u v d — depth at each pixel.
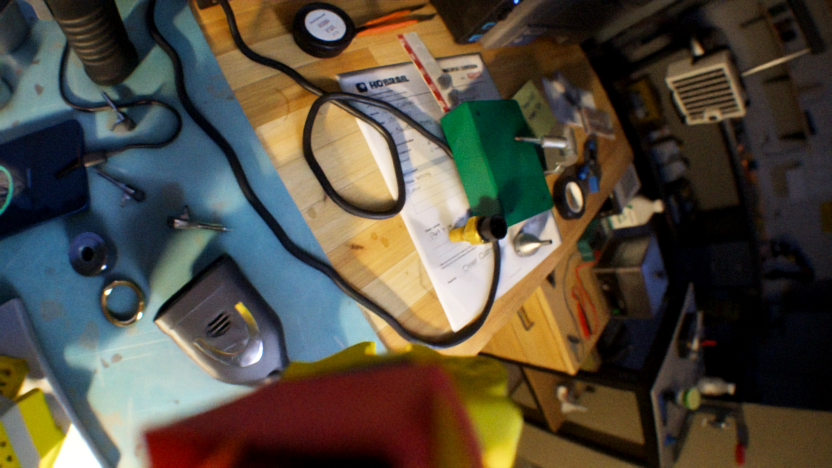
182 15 0.224
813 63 0.886
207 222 0.221
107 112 0.193
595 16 0.361
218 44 0.239
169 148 0.213
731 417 0.530
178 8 0.222
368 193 0.281
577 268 0.720
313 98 0.270
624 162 0.517
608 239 0.826
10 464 0.074
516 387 1.365
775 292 1.725
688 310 0.647
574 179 0.396
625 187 0.631
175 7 0.221
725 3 1.237
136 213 0.199
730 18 1.267
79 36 0.136
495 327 0.323
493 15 0.296
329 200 0.265
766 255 1.601
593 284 0.763
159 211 0.206
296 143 0.259
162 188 0.209
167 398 0.191
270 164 0.246
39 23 0.163
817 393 1.270
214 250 0.221
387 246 0.282
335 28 0.265
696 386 0.657
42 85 0.167
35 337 0.151
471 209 0.318
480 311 0.316
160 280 0.201
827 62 0.790
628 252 0.695
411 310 0.284
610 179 0.477
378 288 0.274
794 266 1.508
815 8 0.696
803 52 0.218
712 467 0.493
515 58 0.405
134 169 0.201
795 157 1.272
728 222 1.832
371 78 0.298
